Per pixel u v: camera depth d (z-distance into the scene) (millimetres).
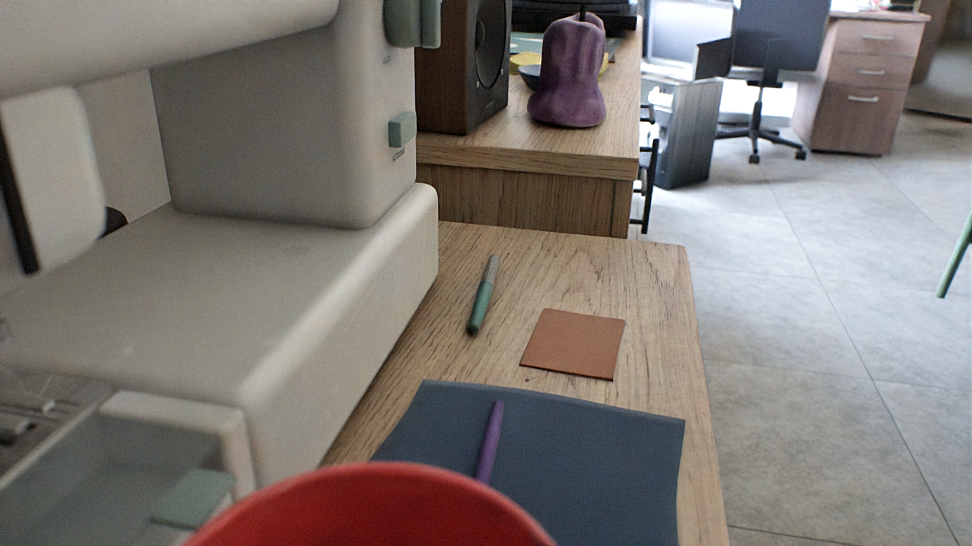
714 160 3608
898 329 2023
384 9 398
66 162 200
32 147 187
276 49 381
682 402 413
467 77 696
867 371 1815
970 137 4258
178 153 421
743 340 1944
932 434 1578
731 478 1432
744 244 2582
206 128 410
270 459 284
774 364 1834
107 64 209
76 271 358
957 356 1893
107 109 615
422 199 481
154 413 254
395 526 218
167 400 261
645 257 606
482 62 771
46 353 287
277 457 290
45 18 181
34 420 246
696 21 3165
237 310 325
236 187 423
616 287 551
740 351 1890
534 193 717
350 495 213
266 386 279
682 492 344
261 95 394
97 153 609
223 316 320
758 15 3266
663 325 497
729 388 1728
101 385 267
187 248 389
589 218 716
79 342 296
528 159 695
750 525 1315
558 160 689
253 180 418
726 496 1384
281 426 290
